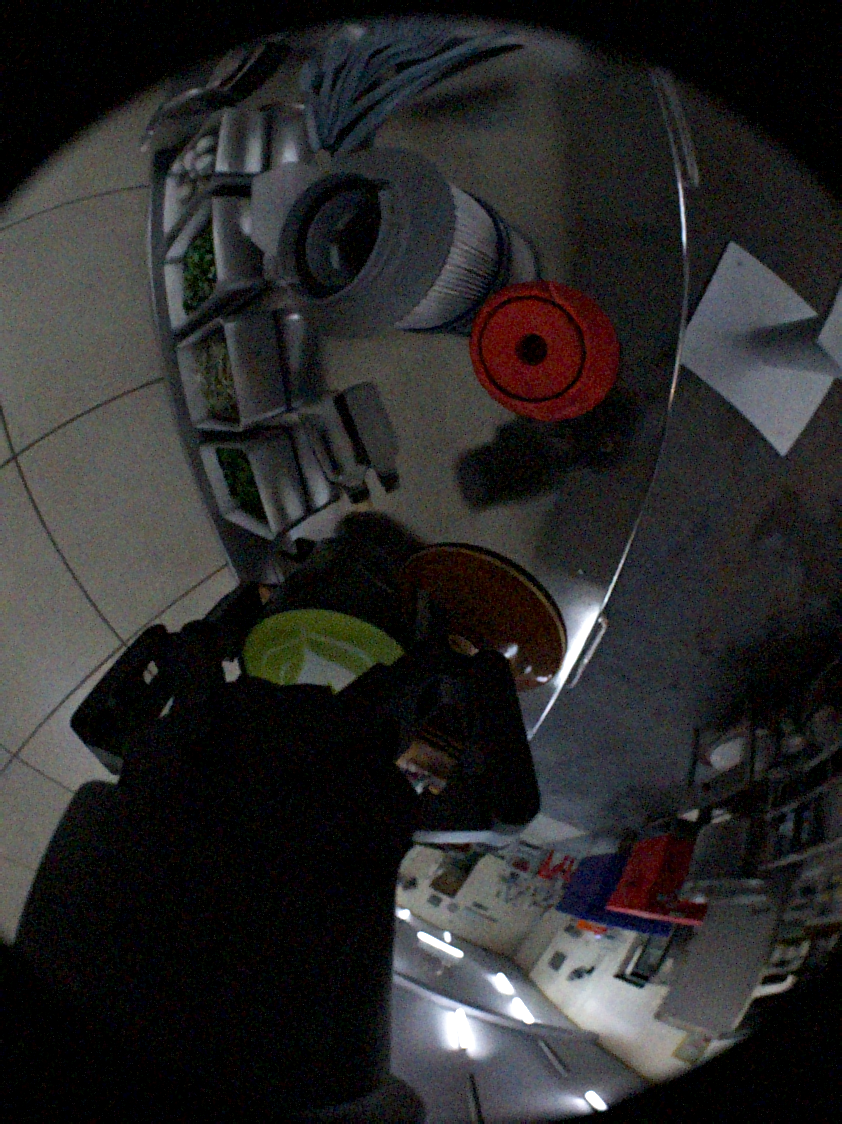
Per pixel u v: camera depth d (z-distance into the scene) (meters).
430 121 0.053
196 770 0.055
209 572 0.439
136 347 0.216
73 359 0.153
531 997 2.183
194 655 0.083
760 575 0.701
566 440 0.163
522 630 0.246
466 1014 1.405
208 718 0.061
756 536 0.663
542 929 5.130
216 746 0.060
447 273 0.097
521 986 2.732
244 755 0.062
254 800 0.052
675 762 1.378
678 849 1.307
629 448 0.144
